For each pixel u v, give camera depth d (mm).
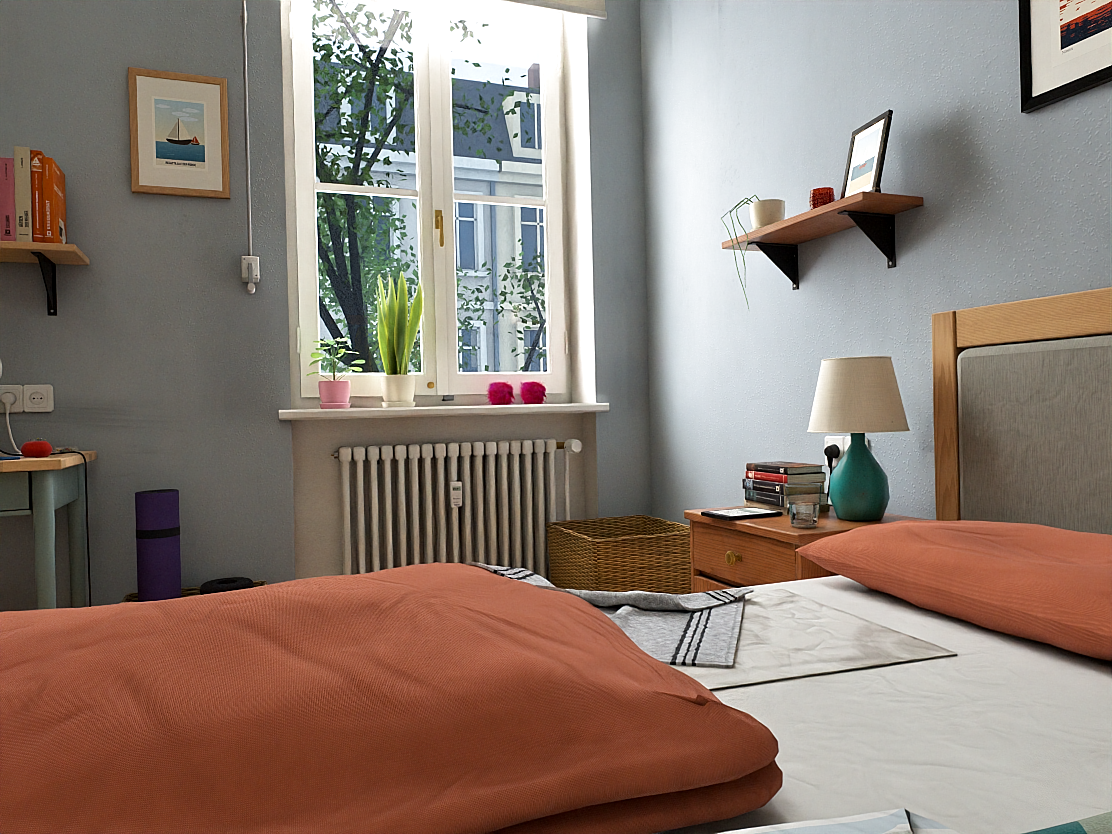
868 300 1996
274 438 2587
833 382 1785
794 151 2247
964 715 831
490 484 2872
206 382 2514
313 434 2747
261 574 2571
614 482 3031
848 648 1056
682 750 605
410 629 766
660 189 2965
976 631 1131
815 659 1015
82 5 2394
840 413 1759
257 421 2568
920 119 1831
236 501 2544
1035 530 1302
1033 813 632
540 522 2940
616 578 2466
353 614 789
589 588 2503
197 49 2508
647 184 3058
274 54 2592
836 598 1339
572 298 3188
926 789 675
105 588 2409
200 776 557
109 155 2418
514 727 618
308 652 711
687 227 2793
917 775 701
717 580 2069
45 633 712
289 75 2828
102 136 2411
